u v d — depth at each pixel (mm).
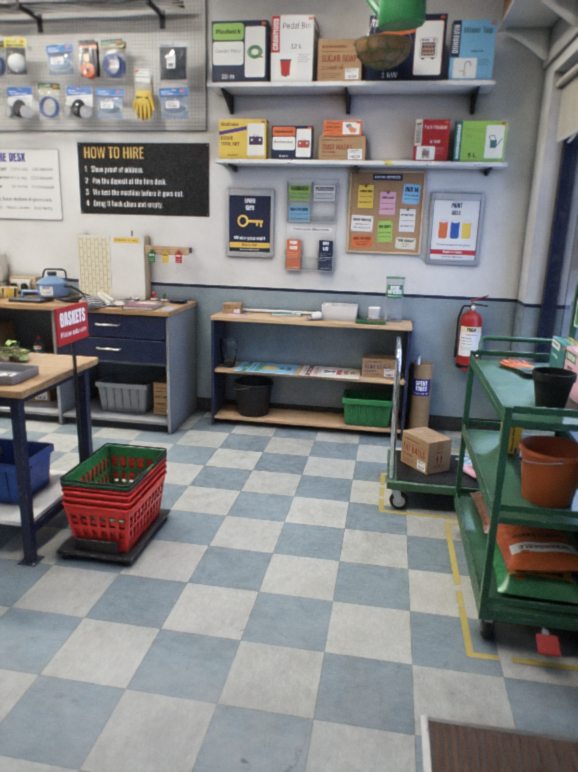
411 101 3923
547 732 1781
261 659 2049
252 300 4435
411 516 3094
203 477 3494
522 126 3847
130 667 1995
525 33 3604
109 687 1907
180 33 4043
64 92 4274
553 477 2026
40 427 4243
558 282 3753
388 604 2368
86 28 4140
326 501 3235
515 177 3928
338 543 2812
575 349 2167
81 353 4130
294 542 2810
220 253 4389
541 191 3696
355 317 4141
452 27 3580
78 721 1774
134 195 4388
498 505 1978
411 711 1846
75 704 1836
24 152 4441
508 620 2077
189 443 4021
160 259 4478
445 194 4005
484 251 4074
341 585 2484
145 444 3980
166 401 4309
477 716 1833
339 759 1672
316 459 3809
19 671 1962
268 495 3287
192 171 4273
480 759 1678
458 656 2090
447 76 3850
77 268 4609
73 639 2120
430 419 4427
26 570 2525
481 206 3987
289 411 4534
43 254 4628
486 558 2032
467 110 3879
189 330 4411
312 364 4477
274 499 3242
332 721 1801
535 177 3817
